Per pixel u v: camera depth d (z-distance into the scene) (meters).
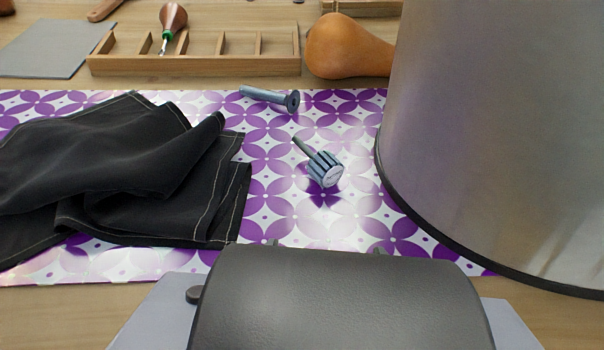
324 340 0.061
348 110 0.424
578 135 0.208
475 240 0.280
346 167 0.359
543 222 0.245
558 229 0.244
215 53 0.475
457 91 0.241
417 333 0.061
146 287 0.275
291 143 0.384
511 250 0.268
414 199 0.308
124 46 0.517
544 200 0.237
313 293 0.066
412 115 0.284
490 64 0.219
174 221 0.297
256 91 0.429
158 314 0.092
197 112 0.421
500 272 0.278
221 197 0.328
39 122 0.384
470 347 0.060
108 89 0.455
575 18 0.185
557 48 0.194
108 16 0.597
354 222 0.313
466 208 0.271
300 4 0.636
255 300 0.065
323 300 0.065
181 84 0.464
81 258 0.289
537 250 0.259
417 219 0.309
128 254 0.292
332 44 0.422
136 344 0.083
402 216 0.318
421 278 0.070
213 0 0.646
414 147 0.291
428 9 0.247
